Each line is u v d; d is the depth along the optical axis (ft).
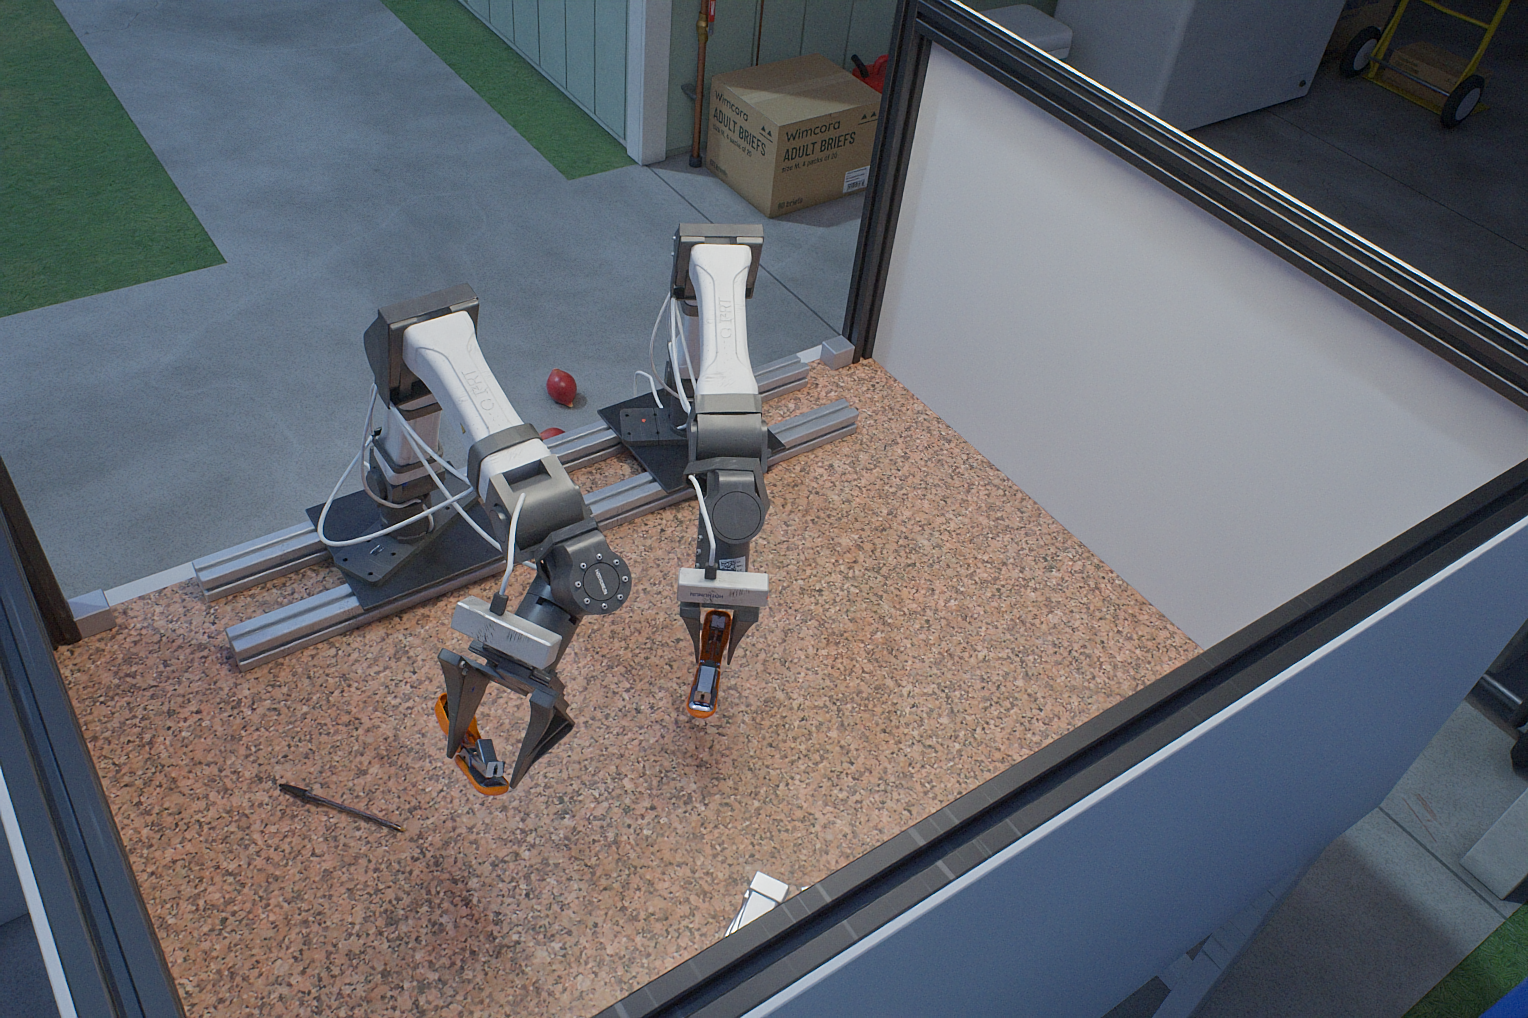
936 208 5.765
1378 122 15.070
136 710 4.573
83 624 4.735
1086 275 5.134
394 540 5.062
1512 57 17.054
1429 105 15.524
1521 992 3.833
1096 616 5.397
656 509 5.591
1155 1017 6.243
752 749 4.717
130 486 8.629
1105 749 2.507
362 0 14.724
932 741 4.827
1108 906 3.045
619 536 5.462
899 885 2.209
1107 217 4.936
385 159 12.142
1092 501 5.571
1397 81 15.836
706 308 4.338
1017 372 5.690
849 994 2.218
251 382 9.550
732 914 4.222
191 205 11.226
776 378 6.179
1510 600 3.648
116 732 4.497
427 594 5.063
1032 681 5.096
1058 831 2.349
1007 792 2.374
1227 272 4.555
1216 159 4.400
